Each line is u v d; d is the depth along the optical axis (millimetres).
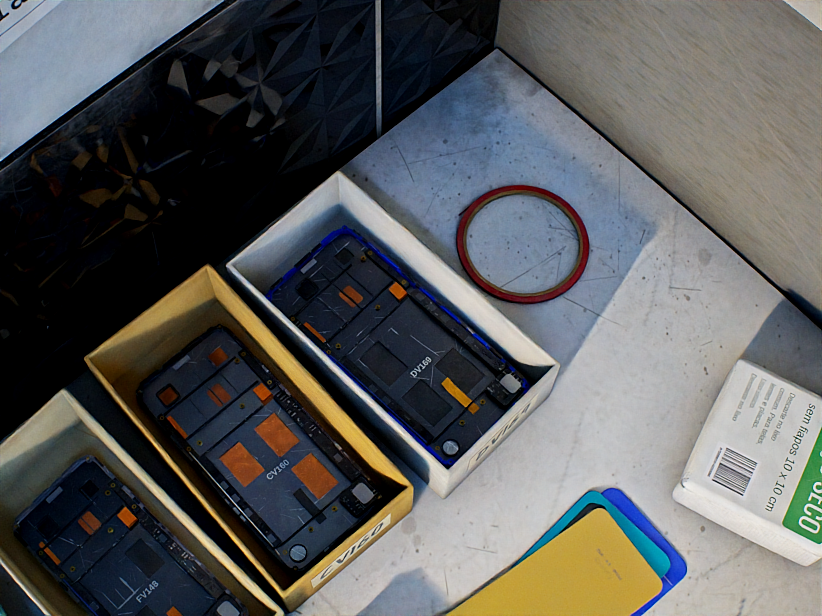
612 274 783
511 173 814
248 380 741
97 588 685
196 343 747
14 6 481
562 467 727
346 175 811
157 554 694
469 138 825
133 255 699
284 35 647
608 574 694
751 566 702
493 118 832
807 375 754
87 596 678
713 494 684
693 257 789
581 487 722
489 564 702
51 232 617
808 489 685
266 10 618
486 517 714
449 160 817
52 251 631
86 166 600
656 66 727
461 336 750
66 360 729
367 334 753
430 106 836
